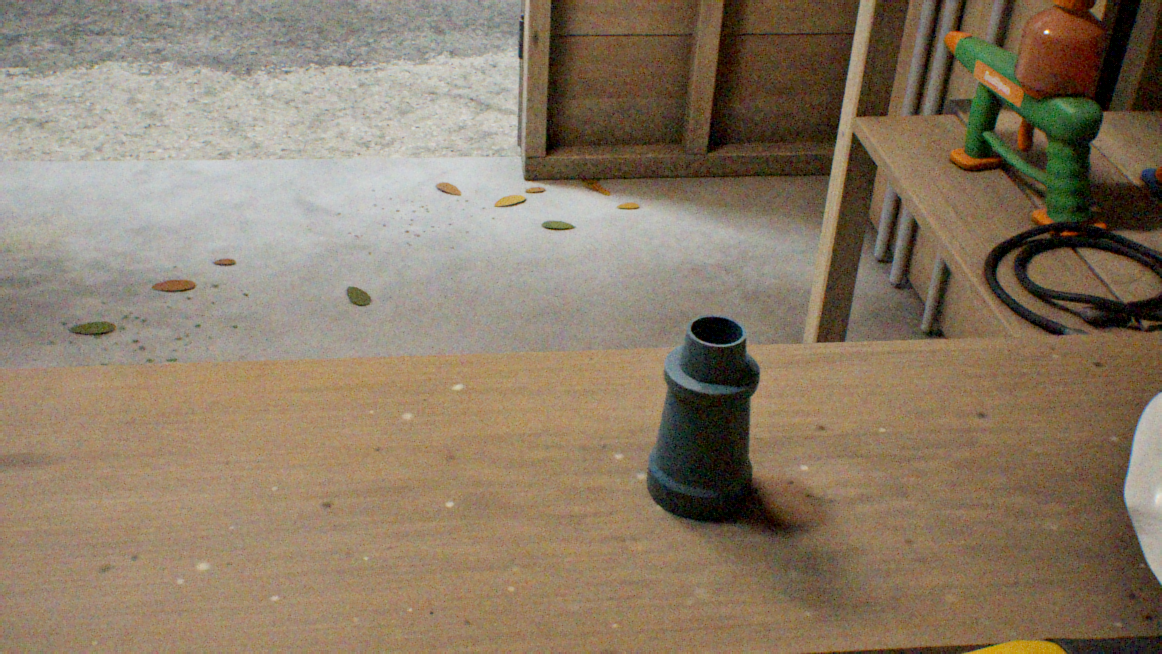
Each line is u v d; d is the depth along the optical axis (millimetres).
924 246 2070
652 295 2107
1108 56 1663
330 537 345
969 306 1916
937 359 425
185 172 2387
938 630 327
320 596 327
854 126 1427
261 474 365
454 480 366
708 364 337
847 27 2383
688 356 339
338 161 2450
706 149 2427
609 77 2381
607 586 334
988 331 1858
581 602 329
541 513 356
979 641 324
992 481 375
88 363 1892
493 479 367
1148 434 365
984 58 1278
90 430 378
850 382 412
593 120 2421
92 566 333
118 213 2253
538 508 357
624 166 2425
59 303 2017
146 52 2851
